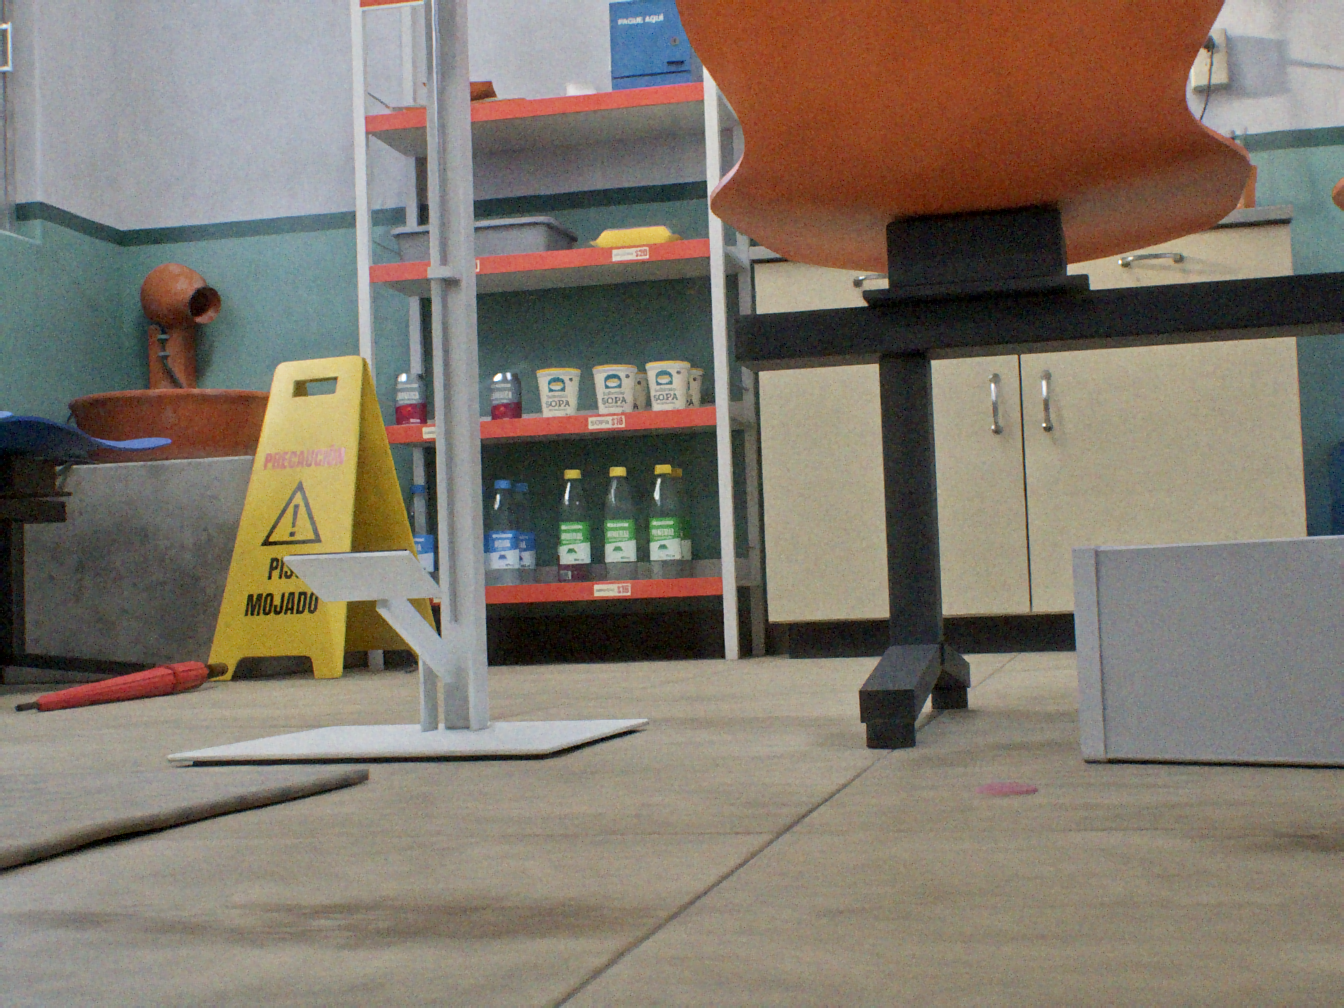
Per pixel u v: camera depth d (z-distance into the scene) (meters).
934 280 1.530
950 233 1.529
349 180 4.340
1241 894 0.656
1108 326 1.516
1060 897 0.663
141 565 3.792
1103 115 1.417
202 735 1.836
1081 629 1.185
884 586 3.596
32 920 0.696
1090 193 1.501
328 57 4.367
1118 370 3.522
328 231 4.345
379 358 4.302
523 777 1.228
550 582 4.178
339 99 4.355
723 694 2.300
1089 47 1.401
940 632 1.570
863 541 3.609
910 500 1.561
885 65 1.430
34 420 3.128
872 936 0.599
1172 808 0.922
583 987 0.539
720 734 1.576
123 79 4.477
